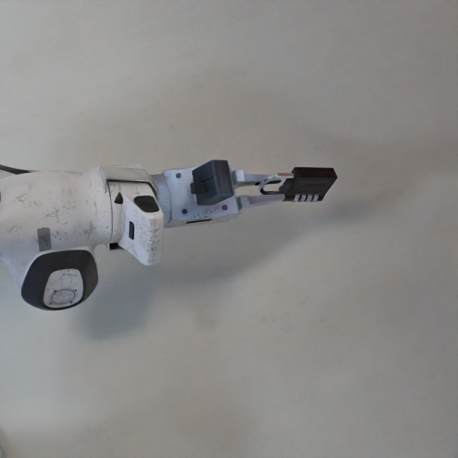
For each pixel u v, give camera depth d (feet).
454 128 4.351
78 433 4.114
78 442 4.107
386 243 4.259
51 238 3.252
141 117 4.356
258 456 4.099
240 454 4.101
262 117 4.358
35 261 3.318
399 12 4.445
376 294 4.220
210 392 4.145
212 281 4.228
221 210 3.487
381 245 4.258
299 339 4.185
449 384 4.155
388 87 4.384
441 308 4.211
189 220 3.466
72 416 4.126
